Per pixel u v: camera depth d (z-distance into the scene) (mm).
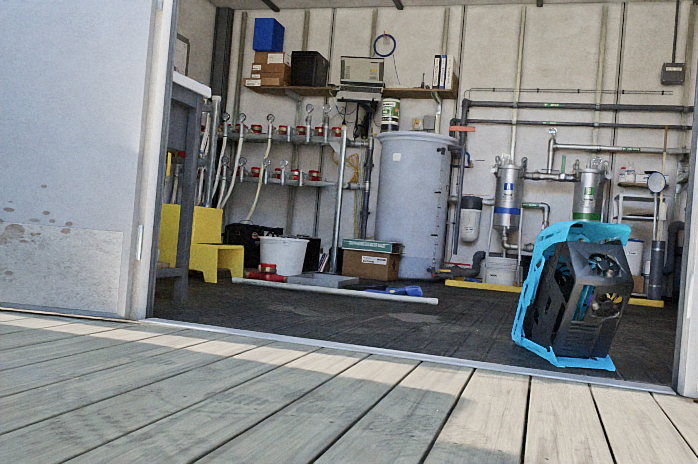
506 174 5258
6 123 2052
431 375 1623
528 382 1643
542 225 5382
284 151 6255
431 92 5514
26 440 932
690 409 1482
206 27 6264
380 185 5398
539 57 5604
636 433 1242
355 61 5310
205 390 1295
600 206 5096
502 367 1783
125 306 2014
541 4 5547
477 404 1367
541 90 5591
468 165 5498
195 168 2636
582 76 5499
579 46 5513
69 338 1705
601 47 5460
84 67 2033
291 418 1153
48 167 2038
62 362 1429
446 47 5817
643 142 5347
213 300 2808
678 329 1682
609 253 1886
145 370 1421
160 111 2126
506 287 4946
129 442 961
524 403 1410
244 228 5085
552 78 5568
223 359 1624
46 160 2039
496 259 5013
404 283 4885
